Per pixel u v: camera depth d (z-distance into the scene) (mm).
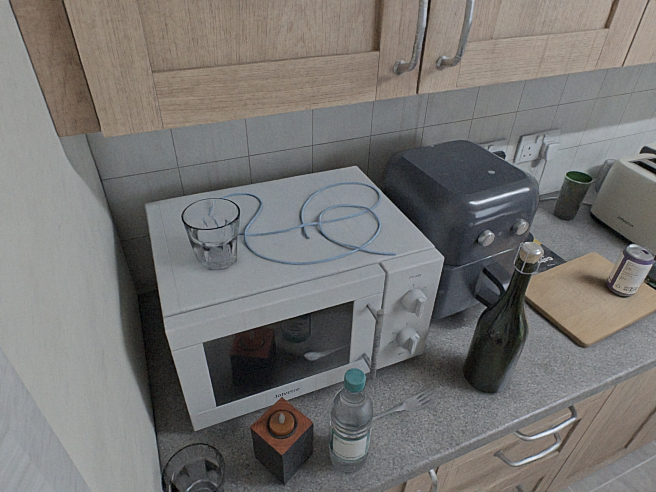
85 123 554
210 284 698
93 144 845
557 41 745
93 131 562
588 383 887
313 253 765
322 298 707
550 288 1083
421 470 763
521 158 1324
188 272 720
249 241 788
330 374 833
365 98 662
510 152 1310
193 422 759
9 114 364
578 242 1261
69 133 553
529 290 1075
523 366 917
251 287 694
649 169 1231
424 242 795
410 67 623
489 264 947
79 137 742
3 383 196
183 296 676
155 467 695
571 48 765
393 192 970
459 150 1005
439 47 663
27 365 272
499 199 863
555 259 1196
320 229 814
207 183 983
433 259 761
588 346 956
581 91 1285
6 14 438
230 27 543
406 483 882
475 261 919
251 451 765
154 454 719
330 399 847
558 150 1391
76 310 430
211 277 711
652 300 1056
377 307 773
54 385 313
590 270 1139
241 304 667
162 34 518
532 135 1291
